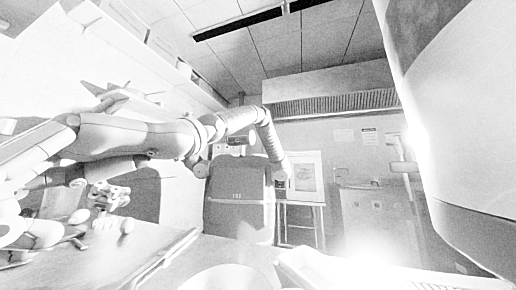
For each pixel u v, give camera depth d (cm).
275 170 92.9
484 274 110.3
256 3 136.1
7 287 22.6
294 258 28.9
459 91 7.1
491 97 5.9
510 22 5.1
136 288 24.9
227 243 41.5
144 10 141.6
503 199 5.6
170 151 24.5
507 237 5.5
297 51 193.1
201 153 230.9
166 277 27.8
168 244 37.6
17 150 11.3
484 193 6.3
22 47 79.4
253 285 20.3
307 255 30.0
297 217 211.5
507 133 5.4
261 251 37.7
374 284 26.4
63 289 23.5
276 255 36.0
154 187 153.2
